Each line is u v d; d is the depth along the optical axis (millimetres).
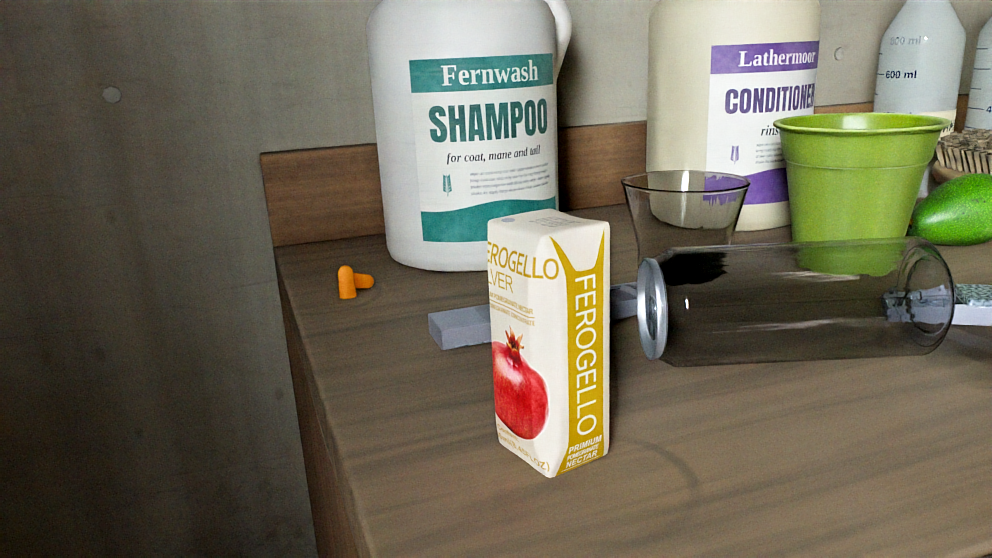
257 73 679
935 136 502
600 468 313
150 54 644
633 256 624
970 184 586
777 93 643
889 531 265
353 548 336
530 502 292
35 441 701
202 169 685
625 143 808
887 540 260
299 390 632
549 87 590
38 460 707
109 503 743
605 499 291
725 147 659
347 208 721
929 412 346
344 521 364
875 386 374
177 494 765
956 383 373
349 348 455
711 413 355
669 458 318
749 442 328
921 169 513
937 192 599
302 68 691
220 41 661
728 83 641
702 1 636
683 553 258
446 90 550
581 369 294
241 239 715
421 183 580
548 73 586
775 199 675
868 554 253
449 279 584
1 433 689
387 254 667
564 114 797
